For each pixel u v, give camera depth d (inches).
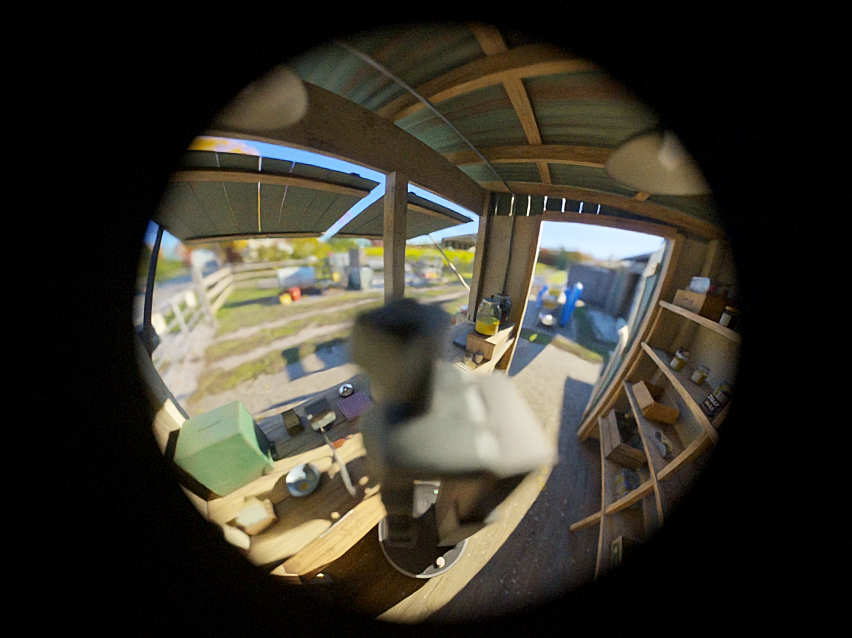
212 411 13.60
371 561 23.13
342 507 14.95
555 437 57.54
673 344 32.07
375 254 738.99
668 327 33.05
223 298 155.40
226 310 148.37
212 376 62.66
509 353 68.62
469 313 75.21
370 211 43.19
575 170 32.74
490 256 65.51
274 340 107.63
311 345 107.46
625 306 230.82
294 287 208.58
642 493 16.73
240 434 13.01
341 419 27.24
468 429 8.46
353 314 6.60
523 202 51.97
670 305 27.39
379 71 14.62
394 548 22.50
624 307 232.25
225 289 248.29
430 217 54.90
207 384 57.02
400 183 28.54
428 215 52.73
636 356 39.21
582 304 310.98
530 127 22.34
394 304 8.30
